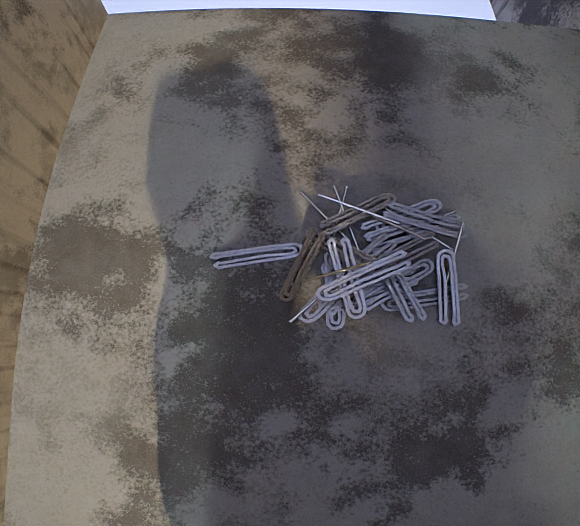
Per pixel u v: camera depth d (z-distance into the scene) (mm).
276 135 736
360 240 677
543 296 650
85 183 708
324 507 556
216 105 756
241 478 569
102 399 601
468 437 586
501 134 743
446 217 658
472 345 627
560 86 784
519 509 550
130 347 625
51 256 668
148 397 603
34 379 608
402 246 631
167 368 617
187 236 679
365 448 583
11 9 530
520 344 627
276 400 604
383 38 814
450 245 675
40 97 645
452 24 833
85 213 691
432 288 654
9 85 557
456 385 609
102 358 620
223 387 609
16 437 580
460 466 572
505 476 566
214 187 705
